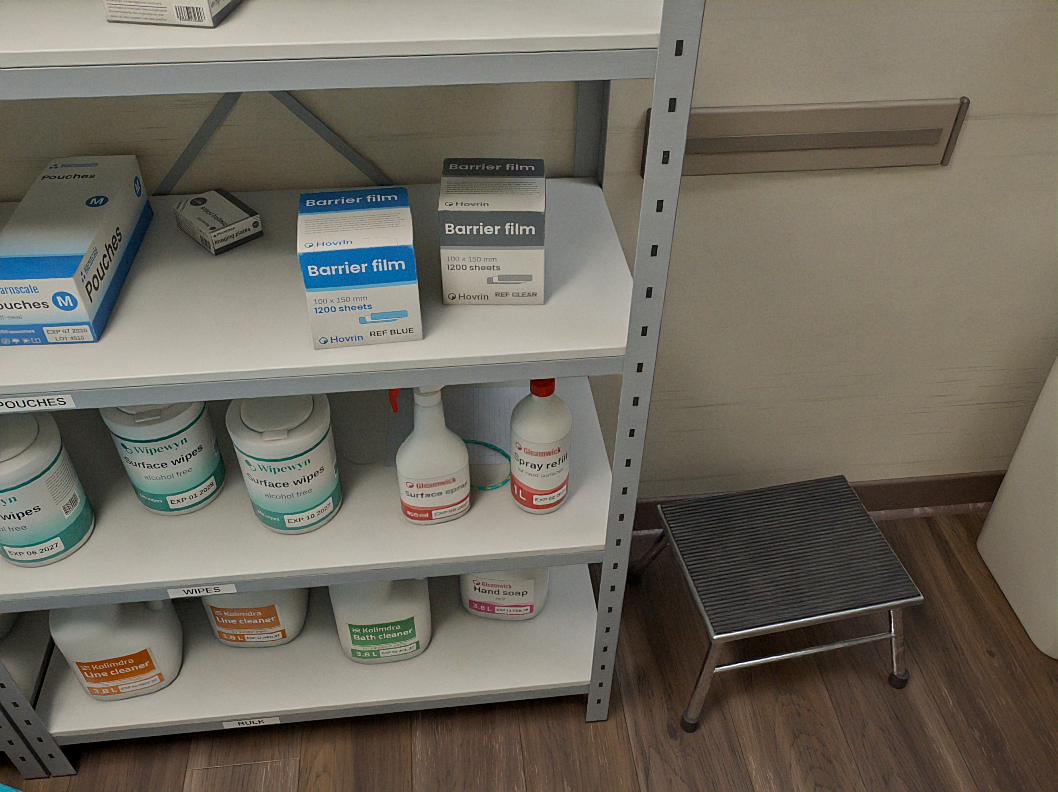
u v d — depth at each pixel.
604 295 1.072
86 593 1.175
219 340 0.999
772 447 1.732
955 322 1.573
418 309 0.977
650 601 1.726
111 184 1.080
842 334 1.562
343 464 1.331
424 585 1.440
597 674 1.443
